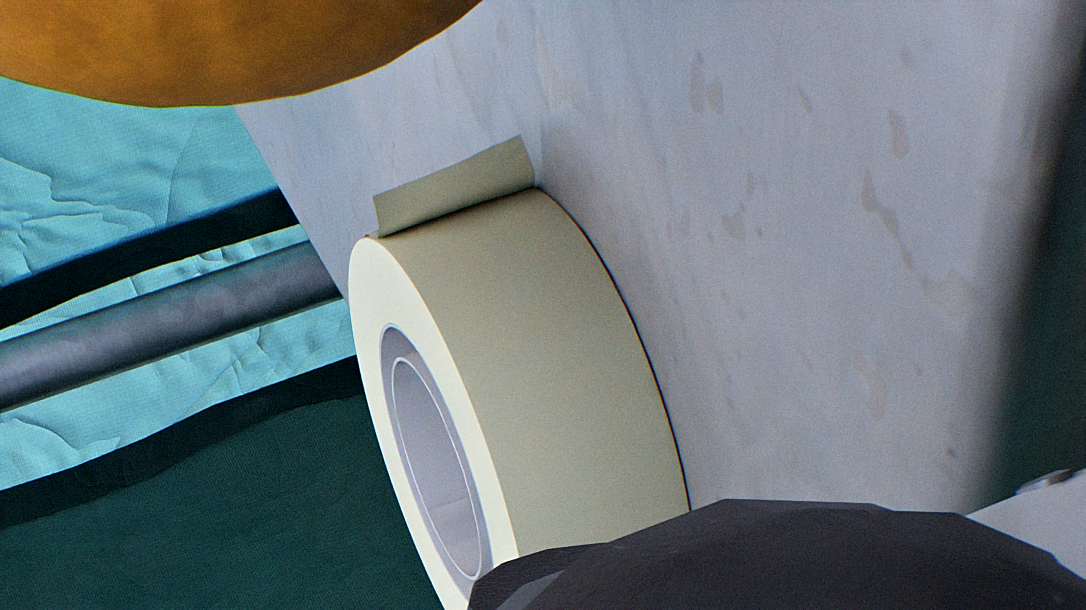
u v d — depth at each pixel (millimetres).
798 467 185
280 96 166
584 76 204
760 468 194
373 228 314
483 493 219
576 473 213
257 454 1279
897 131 147
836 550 62
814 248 166
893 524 64
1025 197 137
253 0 148
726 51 170
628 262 210
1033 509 71
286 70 157
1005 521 70
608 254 215
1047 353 146
